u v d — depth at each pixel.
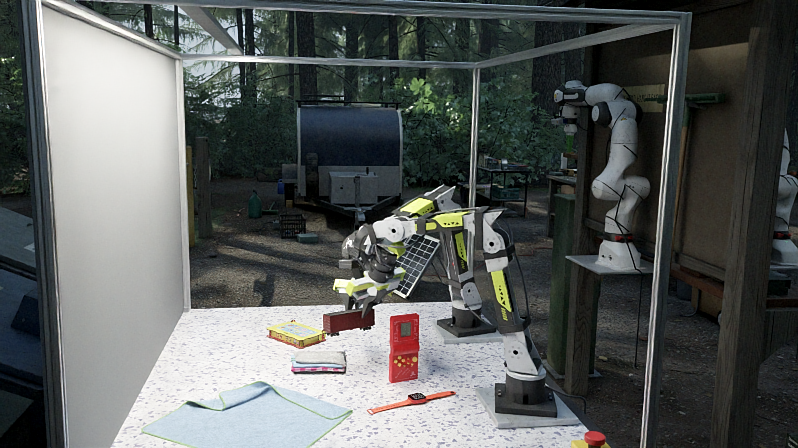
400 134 9.441
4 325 1.827
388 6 1.049
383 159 9.438
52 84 1.085
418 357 1.951
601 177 2.893
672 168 1.168
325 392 1.700
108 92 1.411
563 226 4.043
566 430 1.525
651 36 3.015
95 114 1.317
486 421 1.559
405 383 1.765
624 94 3.260
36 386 1.662
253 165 15.534
